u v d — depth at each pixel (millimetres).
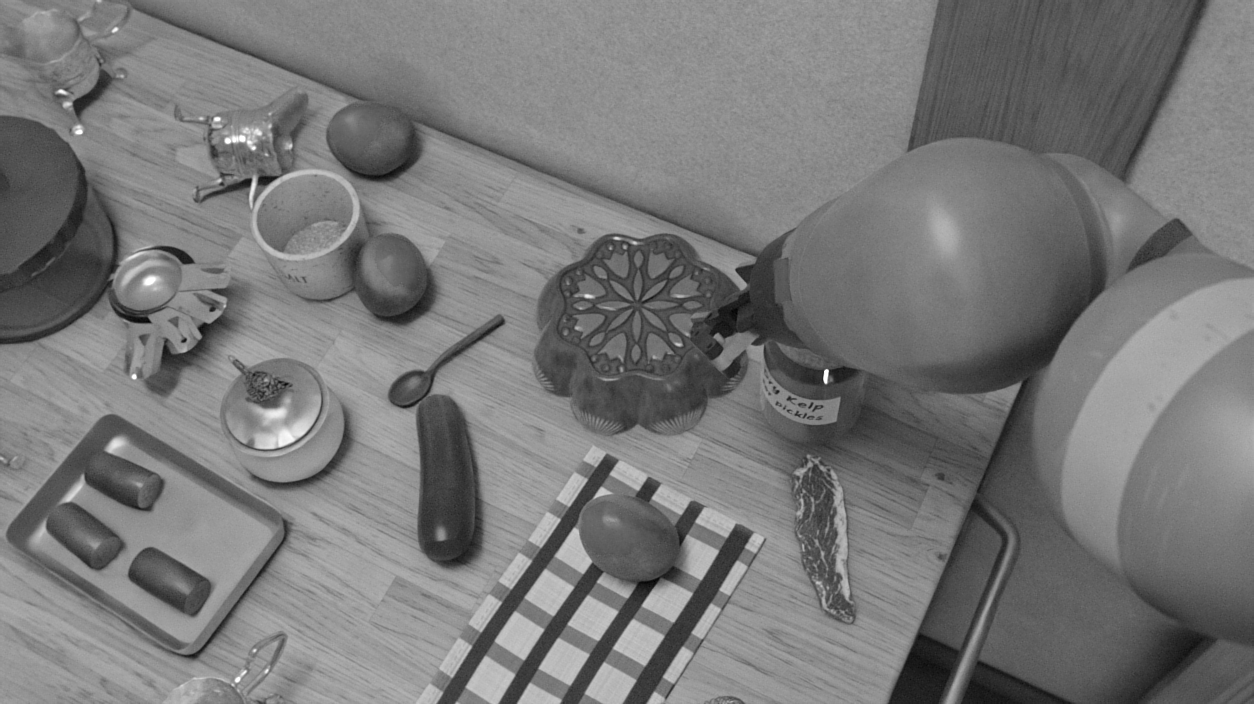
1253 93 832
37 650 1095
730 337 896
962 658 1157
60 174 1183
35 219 1161
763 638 1074
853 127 1039
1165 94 866
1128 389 517
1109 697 1719
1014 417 1257
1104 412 523
